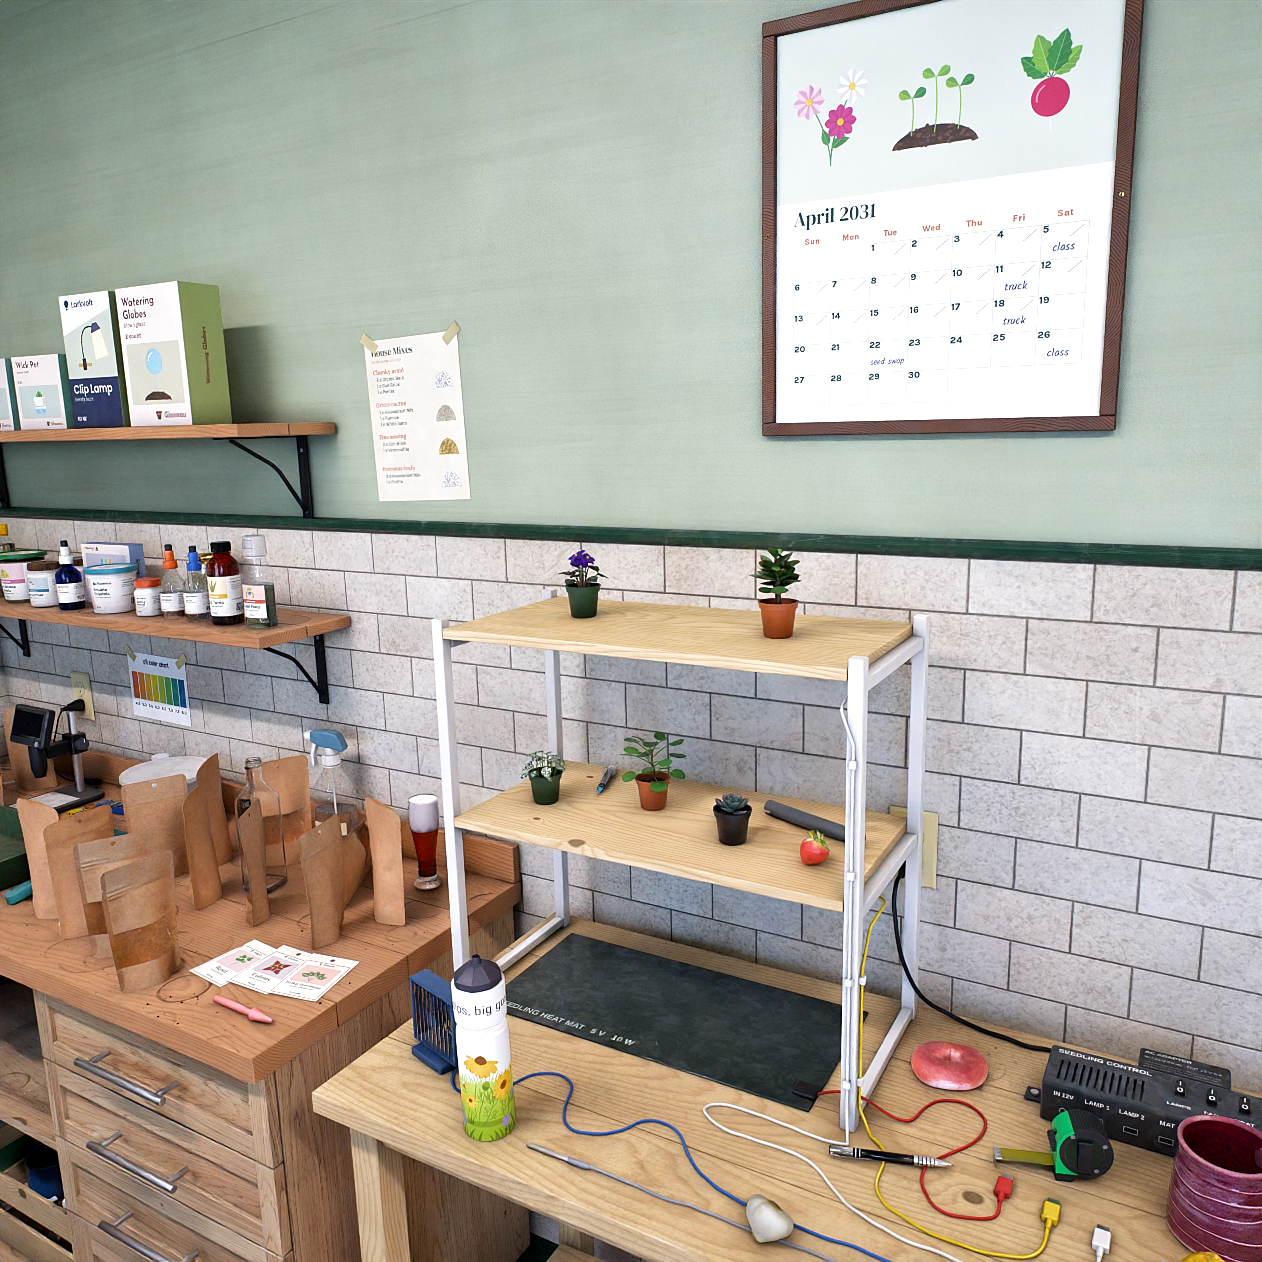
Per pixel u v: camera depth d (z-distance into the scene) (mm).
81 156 2100
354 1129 1325
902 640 1294
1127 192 1182
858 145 1330
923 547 1375
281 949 1623
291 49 1775
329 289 1832
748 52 1384
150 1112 1537
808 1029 1410
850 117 1329
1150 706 1280
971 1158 1163
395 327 1773
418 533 1822
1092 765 1328
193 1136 1490
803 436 1444
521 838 1382
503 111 1589
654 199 1491
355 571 1925
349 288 1809
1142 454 1237
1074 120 1204
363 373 1828
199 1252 1538
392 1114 1263
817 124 1351
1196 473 1212
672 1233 1067
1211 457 1201
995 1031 1400
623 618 1423
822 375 1409
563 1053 1376
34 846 1742
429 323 1735
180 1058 1470
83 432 1901
